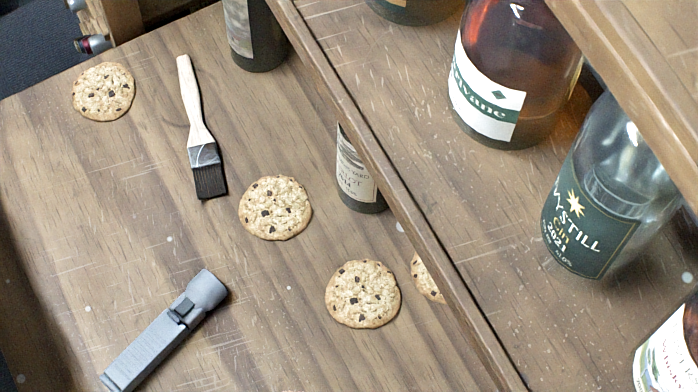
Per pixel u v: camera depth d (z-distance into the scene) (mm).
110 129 1226
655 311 723
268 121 1234
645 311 723
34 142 1218
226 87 1252
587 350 710
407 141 776
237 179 1201
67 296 1138
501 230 747
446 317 1136
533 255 739
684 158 351
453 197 757
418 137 777
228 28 1195
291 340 1122
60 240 1166
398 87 795
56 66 2305
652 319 720
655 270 736
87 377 1099
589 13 369
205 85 1253
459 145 775
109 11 1233
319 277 1153
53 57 2315
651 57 351
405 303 1142
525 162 770
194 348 1116
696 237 747
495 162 770
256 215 1170
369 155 762
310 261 1161
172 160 1210
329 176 1205
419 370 1111
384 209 1189
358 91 793
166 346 1088
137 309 1133
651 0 376
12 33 2343
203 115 1236
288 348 1119
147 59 1268
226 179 1201
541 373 703
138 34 1306
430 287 1141
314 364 1112
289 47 1277
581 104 792
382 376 1107
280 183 1189
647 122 365
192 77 1243
